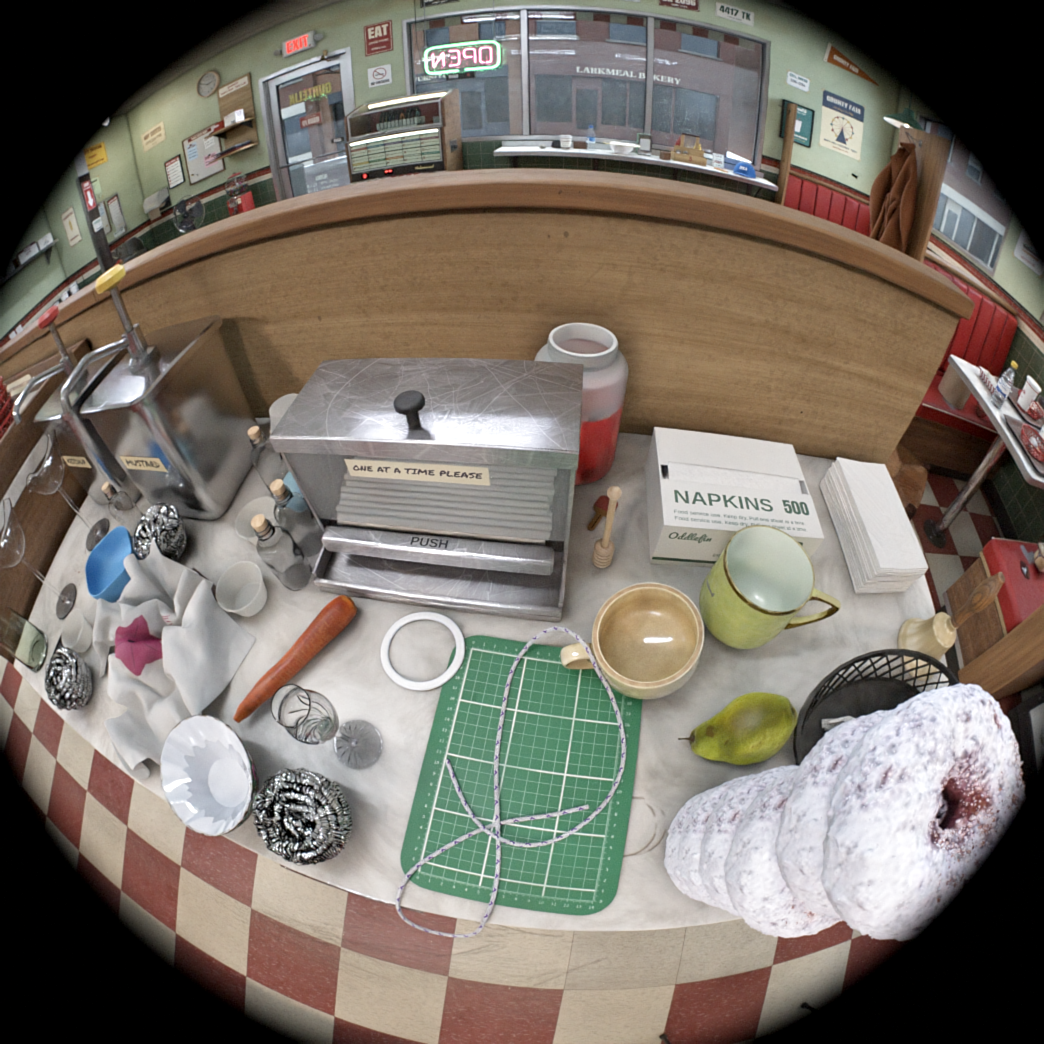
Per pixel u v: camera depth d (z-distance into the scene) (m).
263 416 0.635
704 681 0.381
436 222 0.392
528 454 0.321
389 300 0.470
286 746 0.342
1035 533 1.204
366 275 0.445
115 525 0.504
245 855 0.872
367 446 0.332
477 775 0.334
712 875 0.184
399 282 0.451
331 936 0.748
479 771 0.336
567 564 0.464
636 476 0.537
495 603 0.413
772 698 0.301
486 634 0.418
